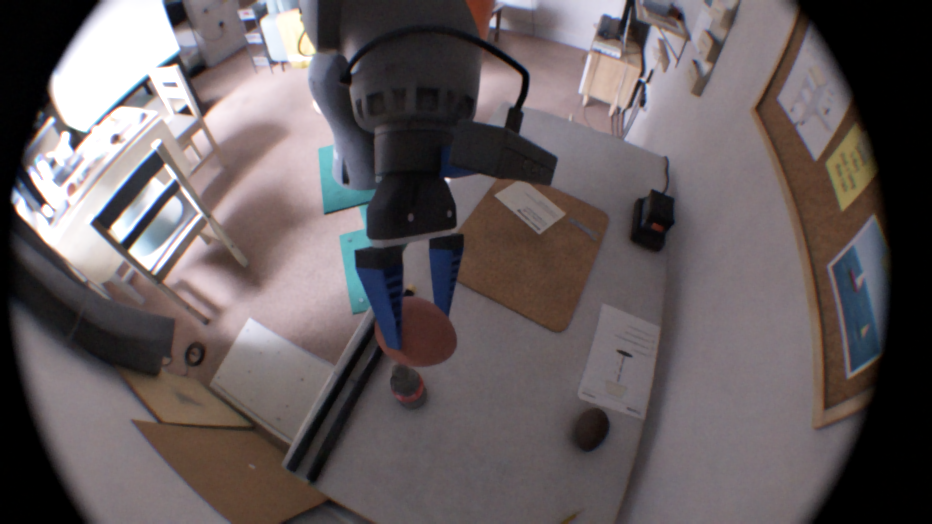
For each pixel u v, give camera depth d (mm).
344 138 895
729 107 603
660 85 1386
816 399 198
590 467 522
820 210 264
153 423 656
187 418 843
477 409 584
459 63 211
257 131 2179
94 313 663
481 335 656
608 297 697
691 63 841
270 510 648
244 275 1551
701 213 684
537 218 798
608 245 767
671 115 1111
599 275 725
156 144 874
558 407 582
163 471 495
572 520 470
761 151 447
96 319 663
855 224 191
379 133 240
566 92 2423
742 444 304
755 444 280
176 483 492
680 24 1037
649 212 701
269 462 948
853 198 195
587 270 727
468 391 601
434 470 528
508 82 2465
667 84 1251
